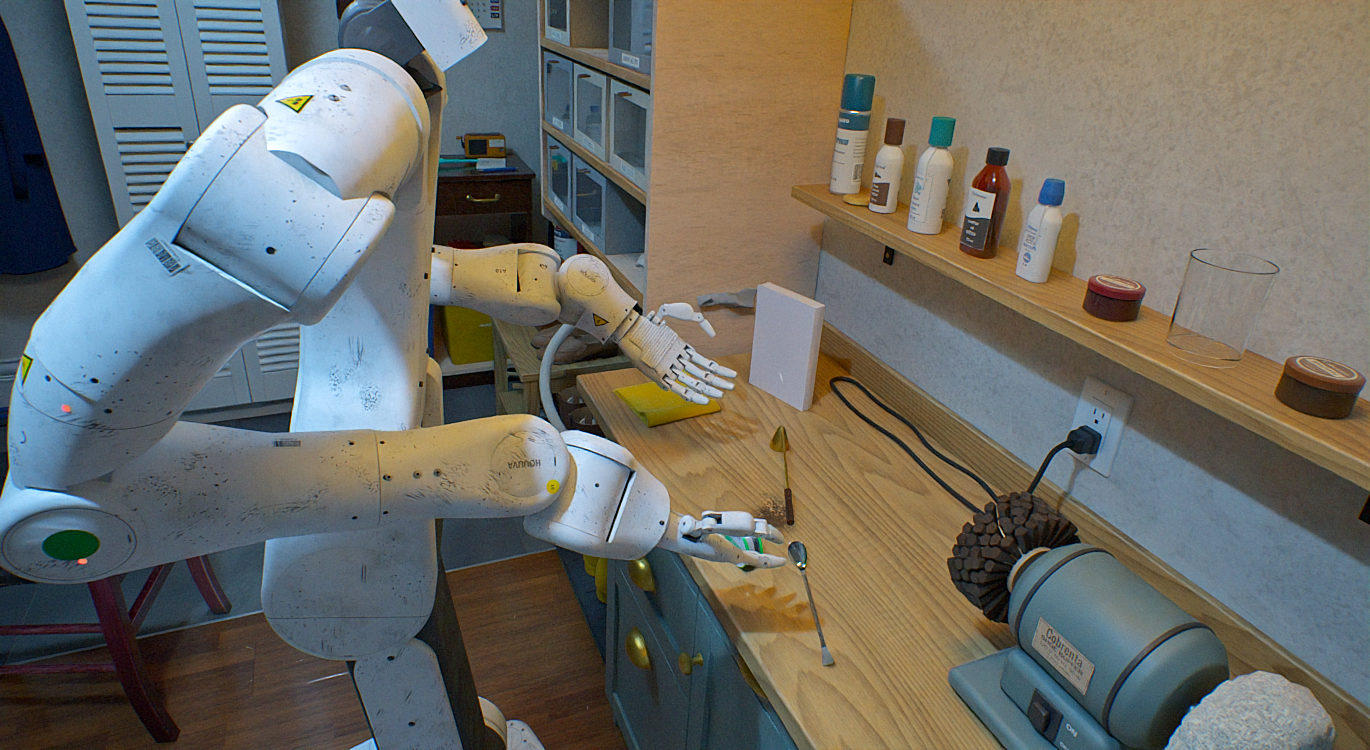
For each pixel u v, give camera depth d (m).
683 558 1.044
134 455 0.518
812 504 1.132
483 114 3.112
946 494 1.175
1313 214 0.779
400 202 0.632
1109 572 0.738
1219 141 0.853
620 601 1.611
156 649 1.940
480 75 3.051
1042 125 1.061
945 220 1.253
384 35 0.616
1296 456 0.819
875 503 1.144
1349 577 0.787
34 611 2.024
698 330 1.548
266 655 1.944
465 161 2.955
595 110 1.812
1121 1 0.937
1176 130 0.895
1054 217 0.968
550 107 2.020
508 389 3.229
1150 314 0.925
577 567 2.287
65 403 0.475
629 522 0.731
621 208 1.687
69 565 0.540
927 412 1.322
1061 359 1.078
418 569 0.775
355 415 0.713
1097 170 0.993
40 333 0.473
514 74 3.098
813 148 1.485
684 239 1.456
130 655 1.603
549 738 1.784
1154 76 0.911
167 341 0.468
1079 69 1.000
